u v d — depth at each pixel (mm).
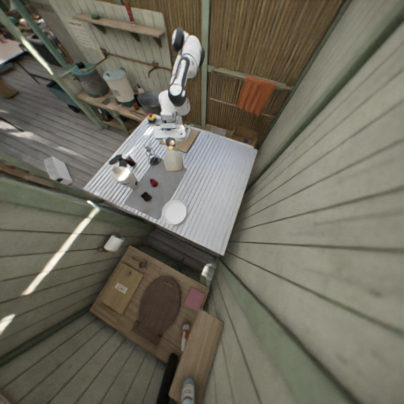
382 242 215
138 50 1526
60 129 2564
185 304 1112
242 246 904
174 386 592
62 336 867
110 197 1037
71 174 2153
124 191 1061
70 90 1928
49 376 676
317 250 325
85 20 1369
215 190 1067
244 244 880
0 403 537
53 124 2619
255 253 660
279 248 481
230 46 1210
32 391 609
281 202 612
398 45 339
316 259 318
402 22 356
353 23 642
